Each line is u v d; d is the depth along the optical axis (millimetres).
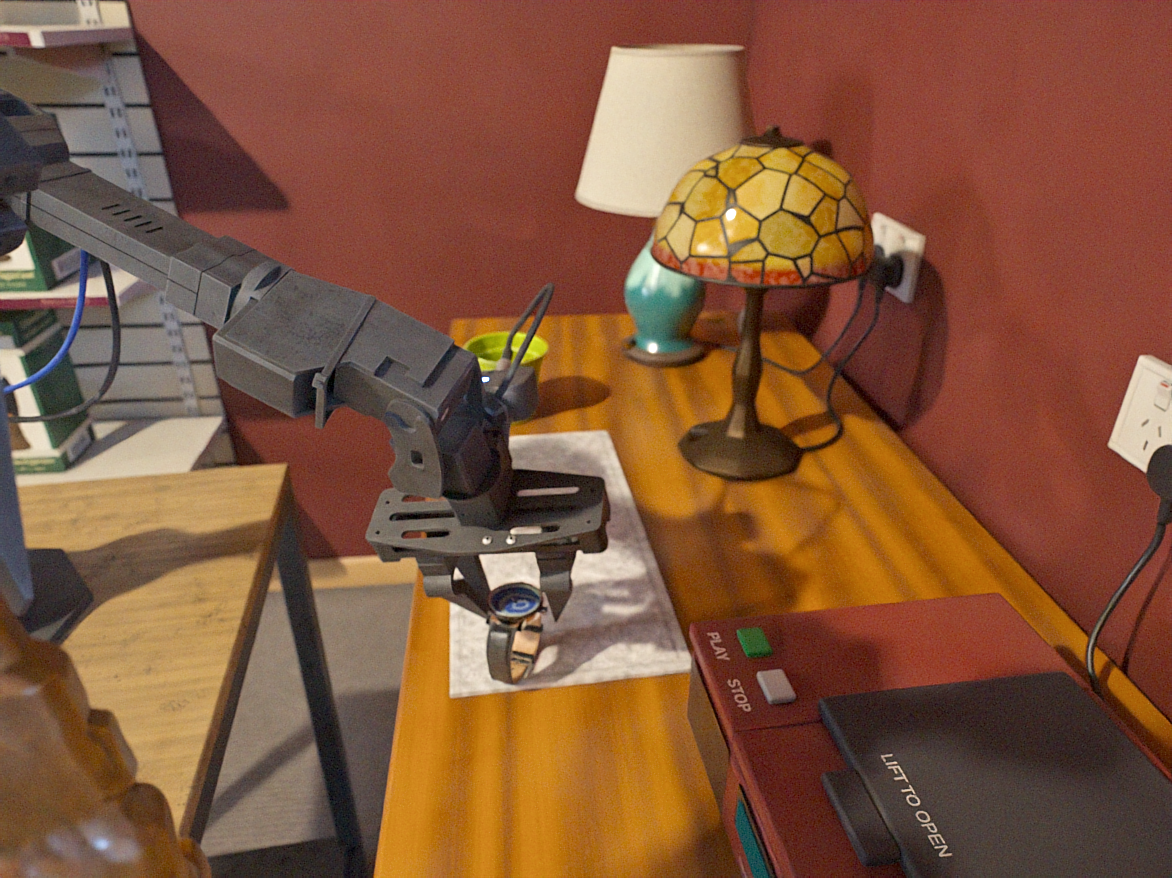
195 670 607
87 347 1558
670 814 481
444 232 1530
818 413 957
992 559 705
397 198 1493
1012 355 729
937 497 793
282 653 1680
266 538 759
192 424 1611
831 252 679
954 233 813
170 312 1537
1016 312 720
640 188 921
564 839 467
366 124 1429
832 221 678
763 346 1147
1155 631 581
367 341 411
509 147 1470
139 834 178
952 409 831
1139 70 574
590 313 1635
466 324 1225
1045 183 676
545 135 1466
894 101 925
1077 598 659
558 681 571
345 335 408
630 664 585
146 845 178
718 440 845
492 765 512
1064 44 647
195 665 611
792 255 671
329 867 1105
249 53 1360
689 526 748
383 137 1441
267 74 1377
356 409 431
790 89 1250
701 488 807
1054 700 435
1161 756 521
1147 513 583
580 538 483
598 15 1384
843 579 679
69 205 407
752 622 504
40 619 644
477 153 1469
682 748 524
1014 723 421
